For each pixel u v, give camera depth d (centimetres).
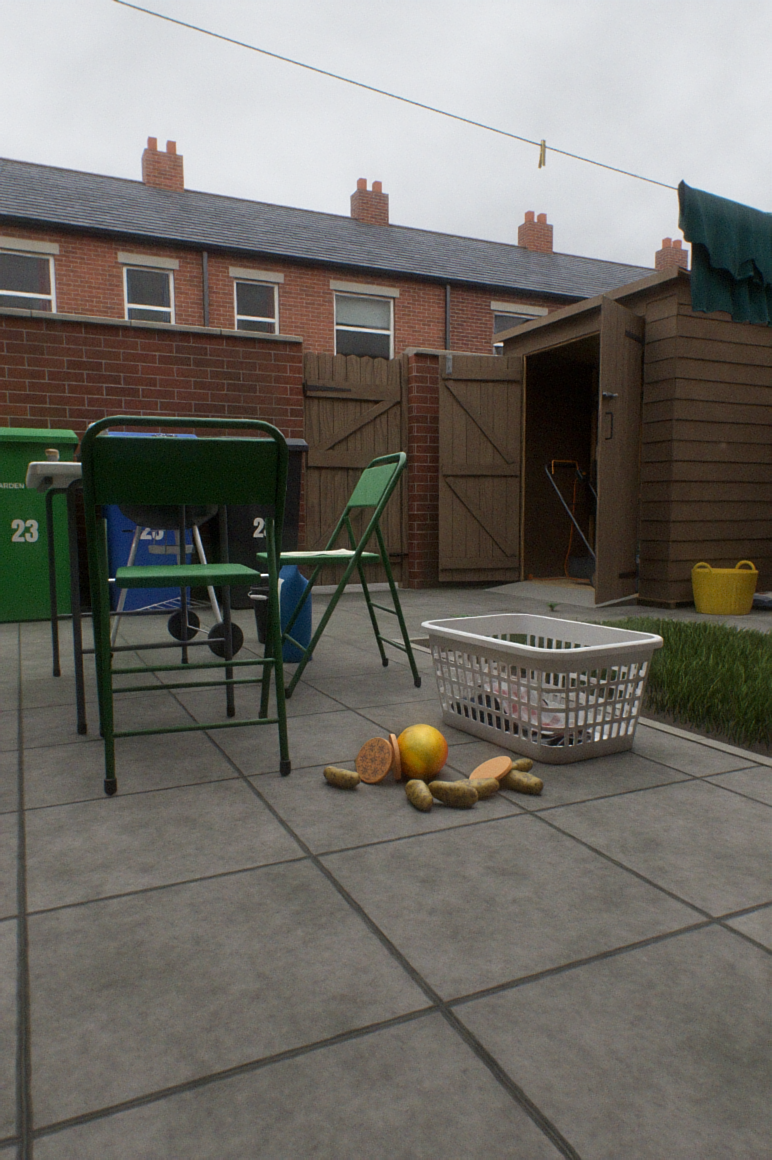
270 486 177.9
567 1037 86.5
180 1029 88.2
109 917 112.9
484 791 158.0
